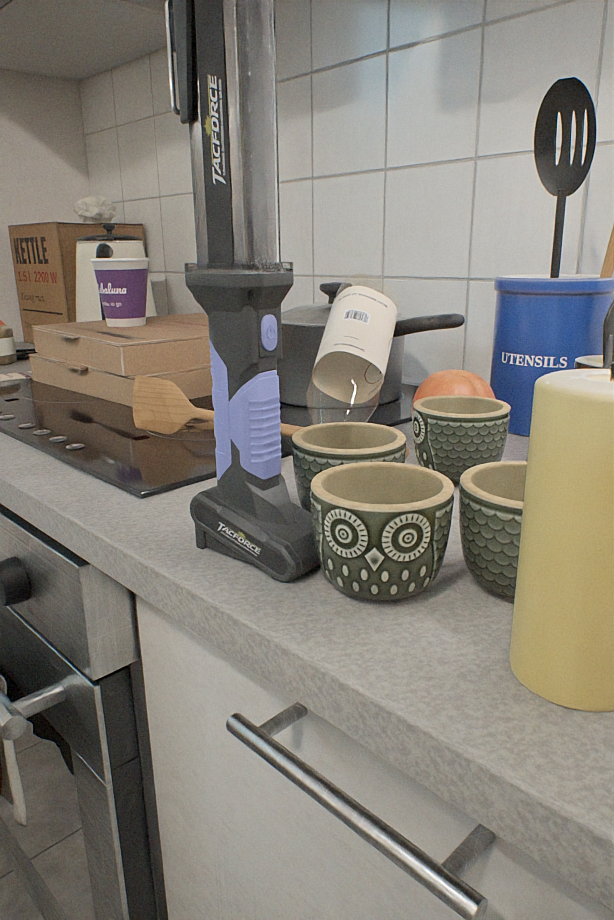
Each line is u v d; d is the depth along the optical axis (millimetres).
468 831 327
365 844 390
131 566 443
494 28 801
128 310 976
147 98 1328
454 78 852
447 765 271
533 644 291
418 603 374
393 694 297
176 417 696
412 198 936
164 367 850
